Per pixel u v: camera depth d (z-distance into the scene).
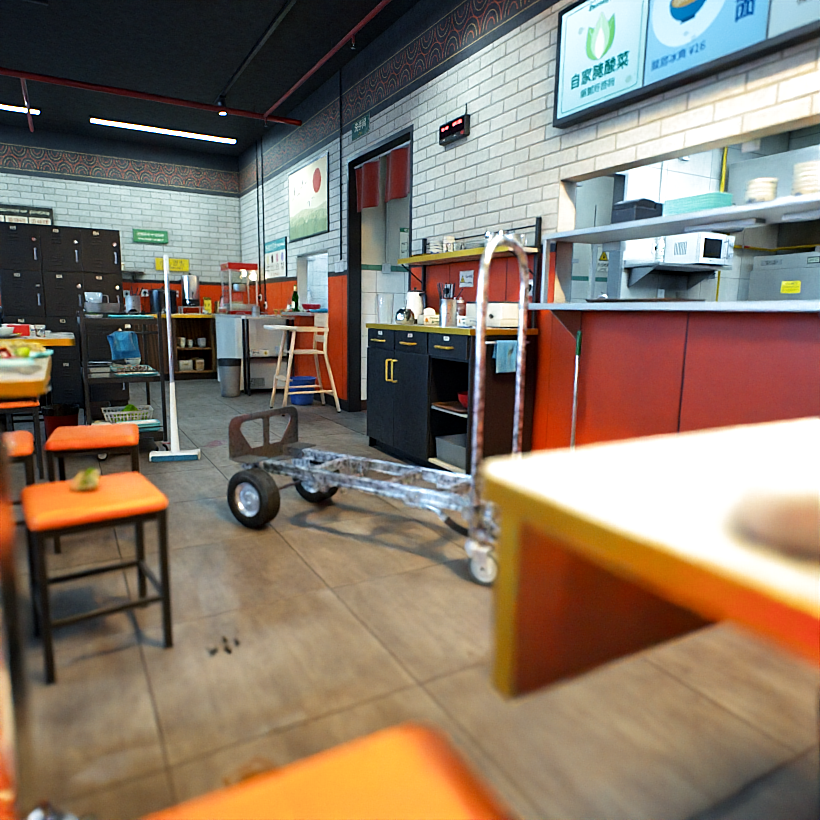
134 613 1.872
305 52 4.951
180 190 8.065
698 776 1.247
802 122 2.122
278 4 4.183
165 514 1.626
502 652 0.848
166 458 3.717
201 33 4.643
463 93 3.744
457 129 3.747
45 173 7.318
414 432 3.612
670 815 1.149
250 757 1.279
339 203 5.491
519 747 1.320
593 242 3.160
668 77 2.423
